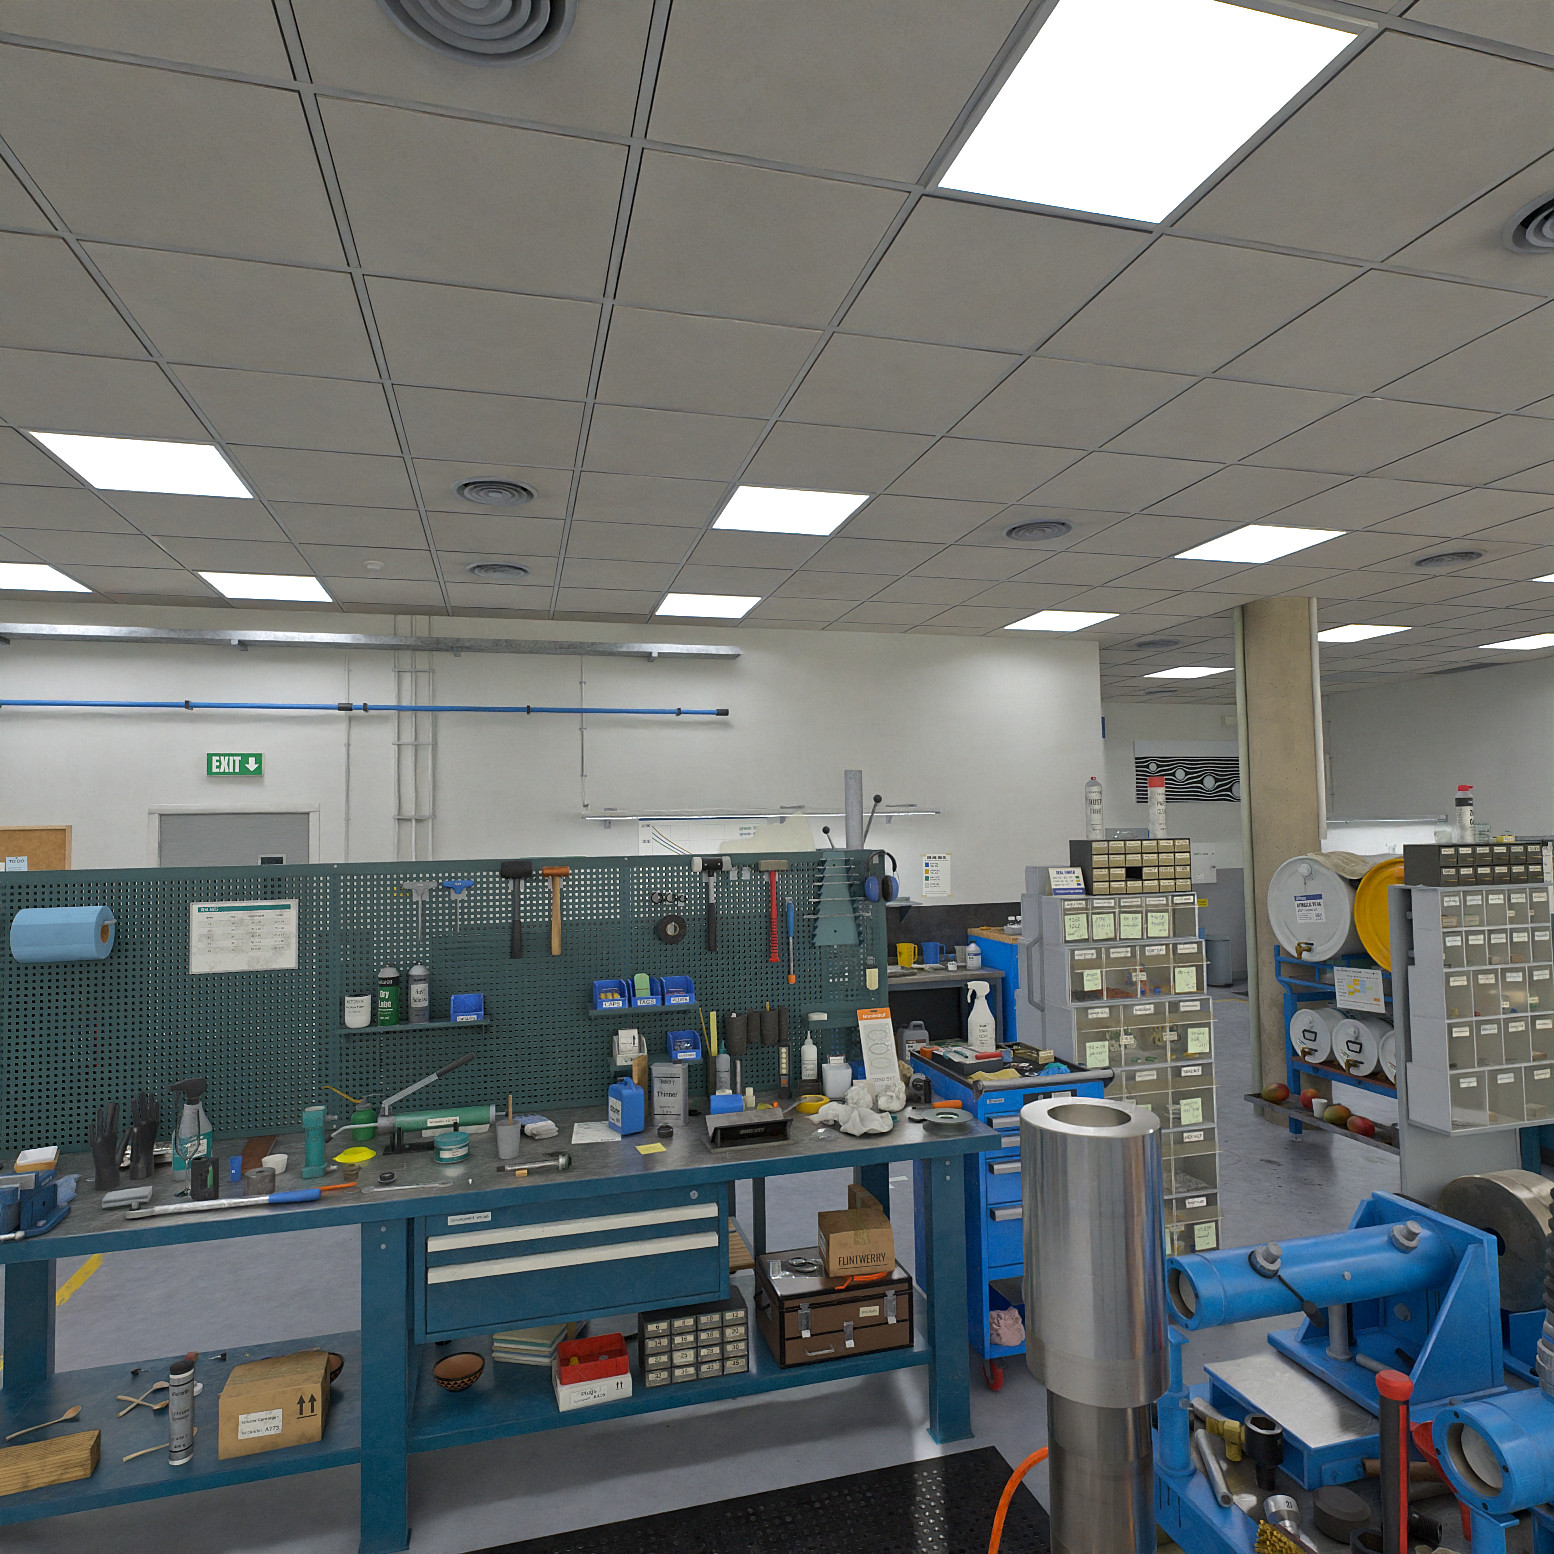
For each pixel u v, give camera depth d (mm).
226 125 1866
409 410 3134
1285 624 5976
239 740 5764
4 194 2052
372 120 1859
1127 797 11109
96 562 4776
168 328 2603
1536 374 3023
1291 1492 1343
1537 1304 1499
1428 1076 4094
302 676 5871
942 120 1888
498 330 2644
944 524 4417
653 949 3537
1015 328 2683
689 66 1743
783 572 5193
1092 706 7281
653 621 6349
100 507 3991
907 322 2641
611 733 6338
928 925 6849
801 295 2498
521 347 2738
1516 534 4742
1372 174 2068
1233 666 8654
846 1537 2540
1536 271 2450
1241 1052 7807
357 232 2203
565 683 6277
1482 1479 1048
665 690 6445
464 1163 2825
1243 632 6221
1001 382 3019
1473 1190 1600
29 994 2974
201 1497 2755
